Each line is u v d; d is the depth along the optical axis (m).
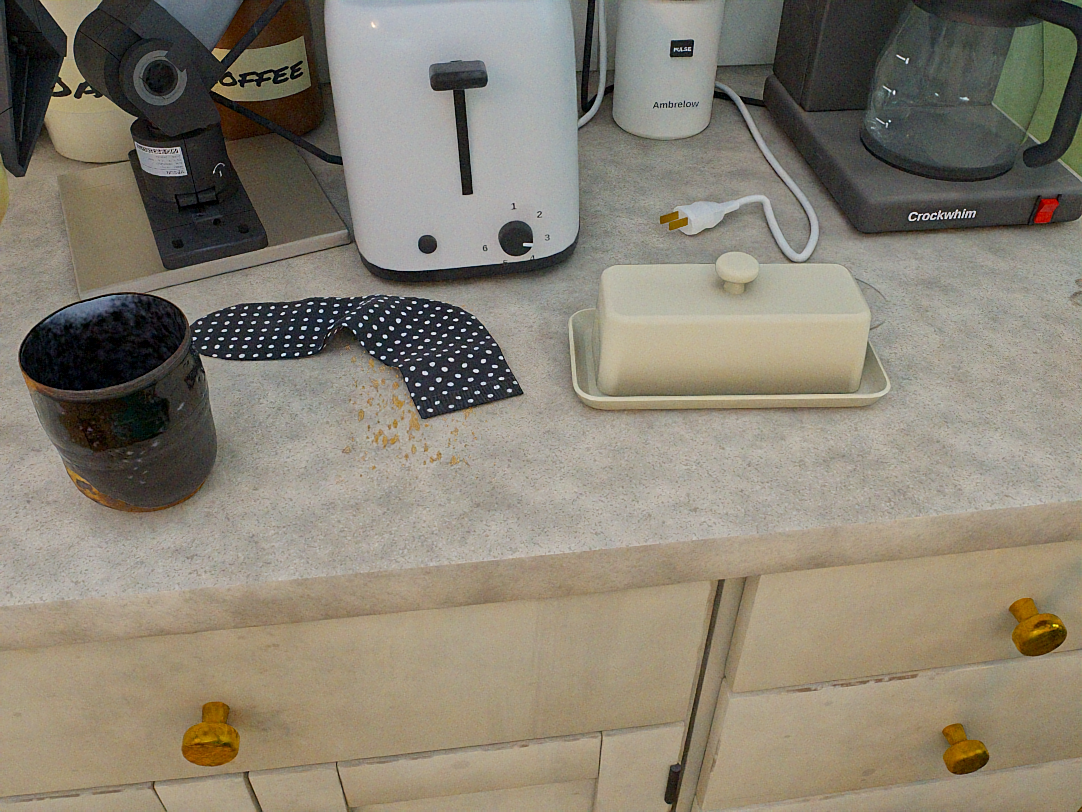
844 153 0.756
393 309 0.630
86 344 0.491
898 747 0.709
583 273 0.684
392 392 0.581
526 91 0.584
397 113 0.581
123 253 0.677
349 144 0.608
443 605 0.501
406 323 0.627
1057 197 0.716
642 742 0.650
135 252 0.678
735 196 0.774
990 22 0.655
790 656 0.604
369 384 0.587
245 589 0.471
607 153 0.831
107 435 0.444
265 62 0.791
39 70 0.516
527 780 0.664
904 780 0.749
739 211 0.755
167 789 0.610
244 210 0.704
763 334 0.548
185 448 0.477
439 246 0.642
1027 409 0.575
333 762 0.622
